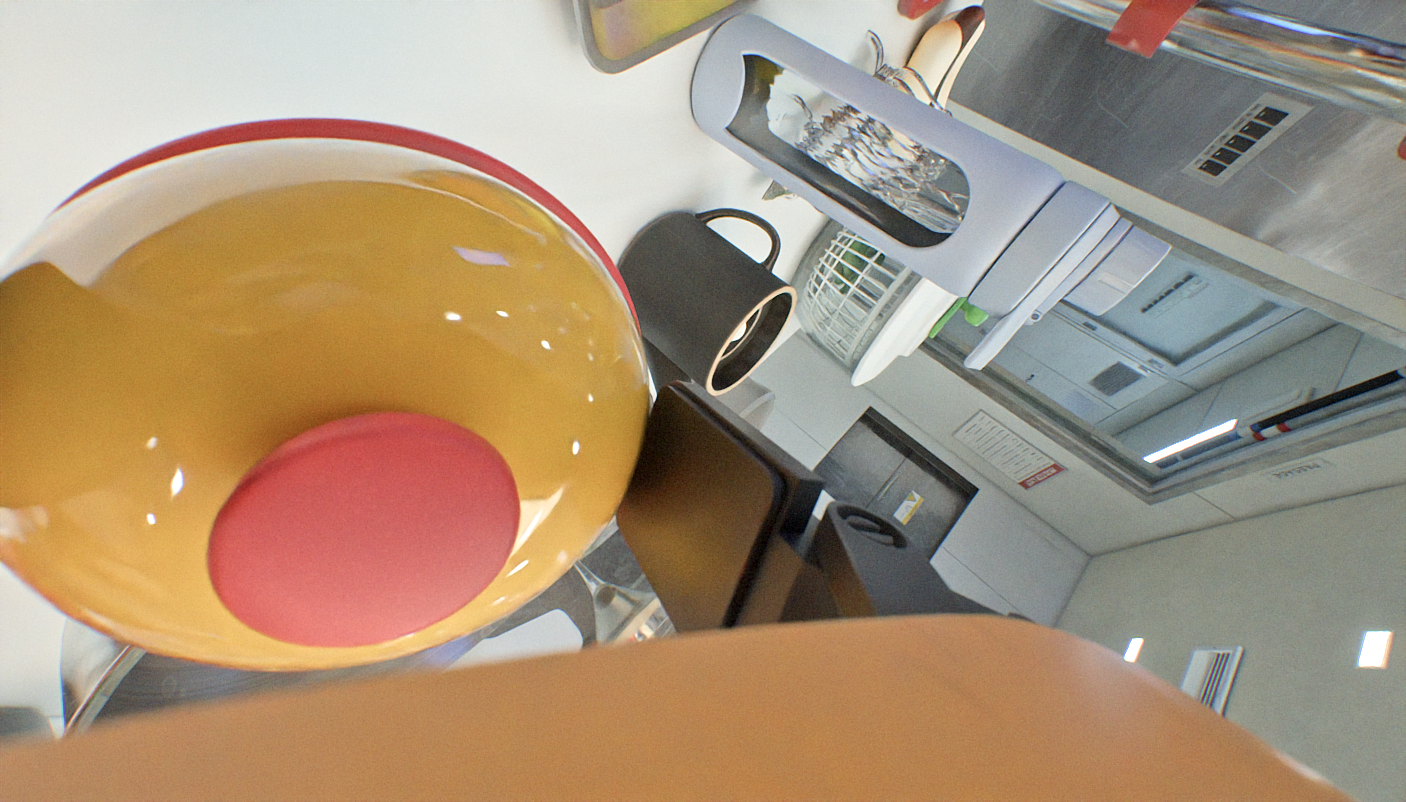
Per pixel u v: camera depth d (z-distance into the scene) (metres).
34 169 0.156
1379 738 1.222
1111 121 1.515
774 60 0.285
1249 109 1.329
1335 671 1.376
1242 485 1.918
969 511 2.742
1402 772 1.159
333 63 0.184
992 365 2.515
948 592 0.055
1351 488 1.709
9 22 0.140
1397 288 1.372
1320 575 1.589
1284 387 2.352
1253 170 1.393
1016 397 2.406
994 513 2.745
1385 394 1.820
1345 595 1.493
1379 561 1.494
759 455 0.073
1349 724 1.278
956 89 1.737
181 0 0.154
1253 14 0.375
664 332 0.362
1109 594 2.307
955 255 0.254
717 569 0.072
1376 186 1.290
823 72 0.277
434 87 0.211
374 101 0.199
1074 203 0.234
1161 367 2.991
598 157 0.297
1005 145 0.253
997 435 2.574
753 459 0.070
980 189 0.242
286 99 0.182
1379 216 1.316
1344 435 1.626
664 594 0.081
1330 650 1.419
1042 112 1.612
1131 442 3.181
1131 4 0.396
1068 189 0.238
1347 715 1.293
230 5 0.161
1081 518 2.542
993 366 2.512
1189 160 1.458
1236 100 1.339
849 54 0.434
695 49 0.301
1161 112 1.437
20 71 0.145
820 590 0.062
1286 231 1.425
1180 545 2.161
